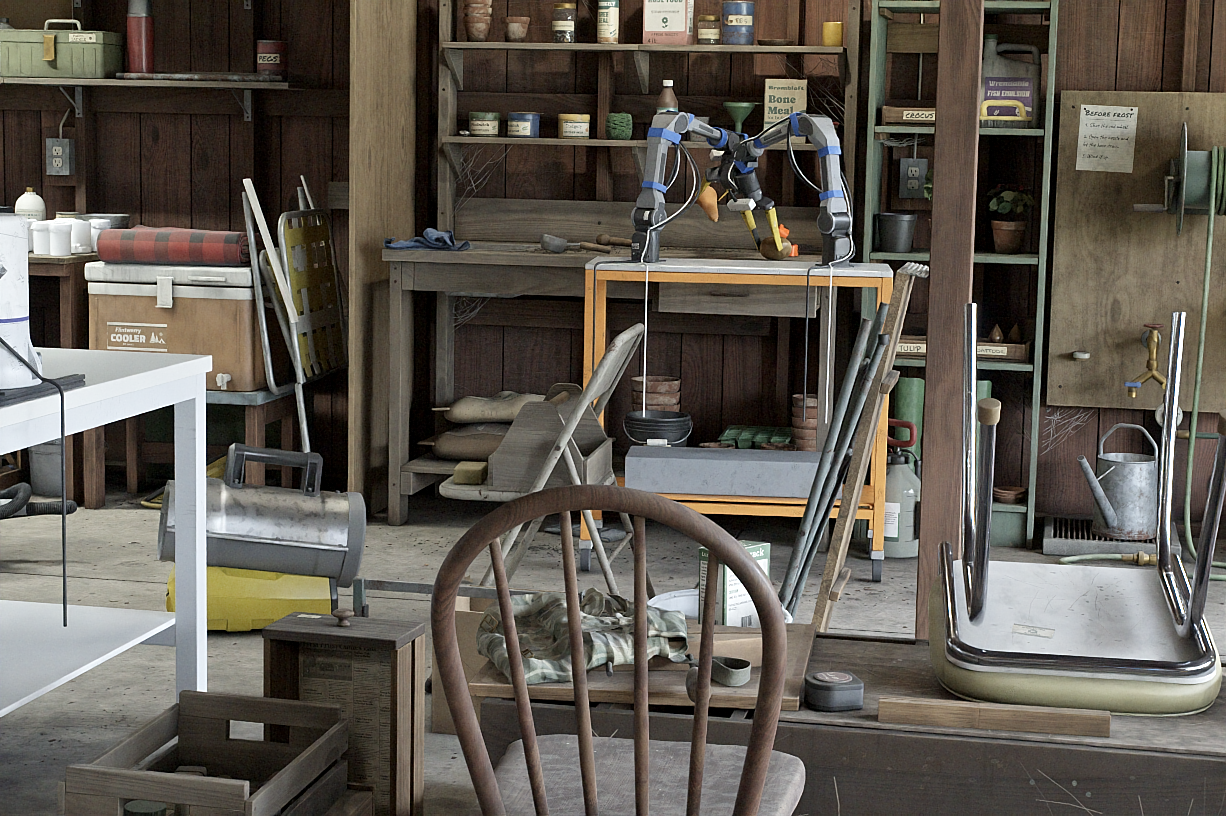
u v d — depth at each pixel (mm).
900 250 6465
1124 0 6625
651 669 3107
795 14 6749
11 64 7039
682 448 6175
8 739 4289
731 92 6913
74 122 7396
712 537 2268
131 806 3175
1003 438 6865
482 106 7041
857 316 6868
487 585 4633
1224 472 2846
